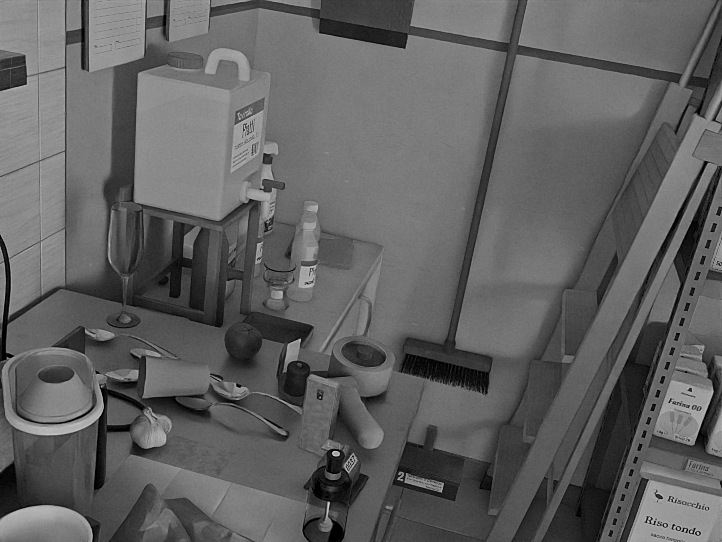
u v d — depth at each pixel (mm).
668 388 1970
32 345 1335
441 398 2585
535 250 2341
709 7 2016
